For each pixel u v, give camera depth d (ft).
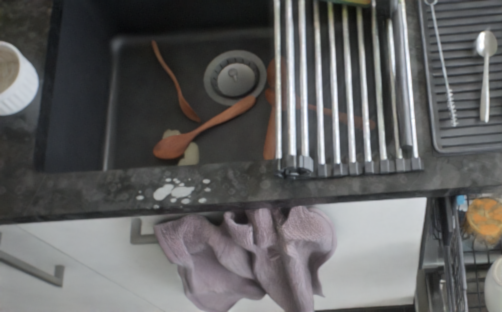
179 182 2.871
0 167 2.941
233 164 2.887
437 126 2.889
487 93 2.899
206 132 3.716
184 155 3.673
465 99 2.914
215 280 3.468
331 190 2.820
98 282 4.146
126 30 3.884
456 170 2.821
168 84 3.835
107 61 3.835
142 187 2.872
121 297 4.556
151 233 3.295
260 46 3.892
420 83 2.975
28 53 3.140
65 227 3.149
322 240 3.060
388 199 2.882
